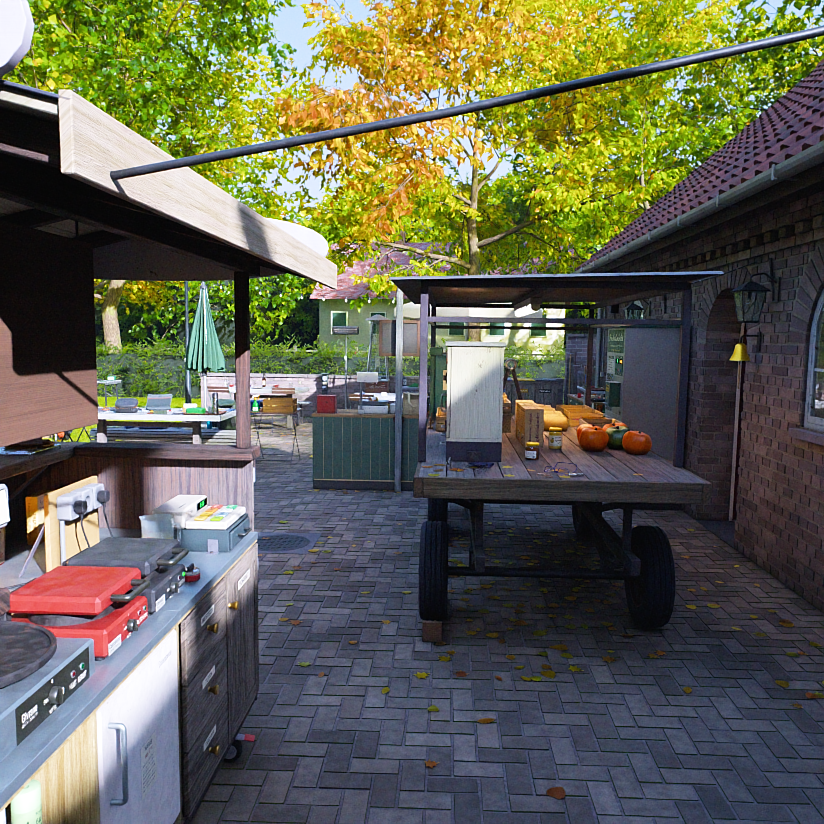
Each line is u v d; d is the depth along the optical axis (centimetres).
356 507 744.8
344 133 103.3
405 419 821.2
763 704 351.1
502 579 528.6
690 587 516.9
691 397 732.4
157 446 304.1
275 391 1275.8
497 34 2423.2
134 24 2167.7
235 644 279.3
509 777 289.8
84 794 173.5
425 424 414.8
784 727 330.4
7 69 92.7
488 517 711.5
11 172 135.8
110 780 180.0
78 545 262.3
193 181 139.2
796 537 508.5
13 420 143.1
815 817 267.9
